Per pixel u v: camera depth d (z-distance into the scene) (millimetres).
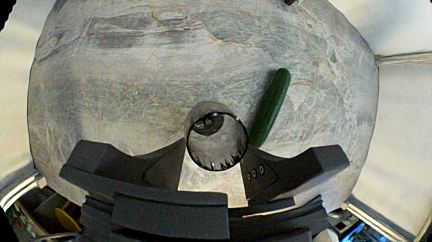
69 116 176
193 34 214
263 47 244
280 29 245
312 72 277
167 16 198
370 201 320
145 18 189
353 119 347
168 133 231
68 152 181
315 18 261
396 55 245
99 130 199
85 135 192
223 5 215
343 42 295
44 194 331
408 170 172
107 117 201
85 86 180
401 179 198
